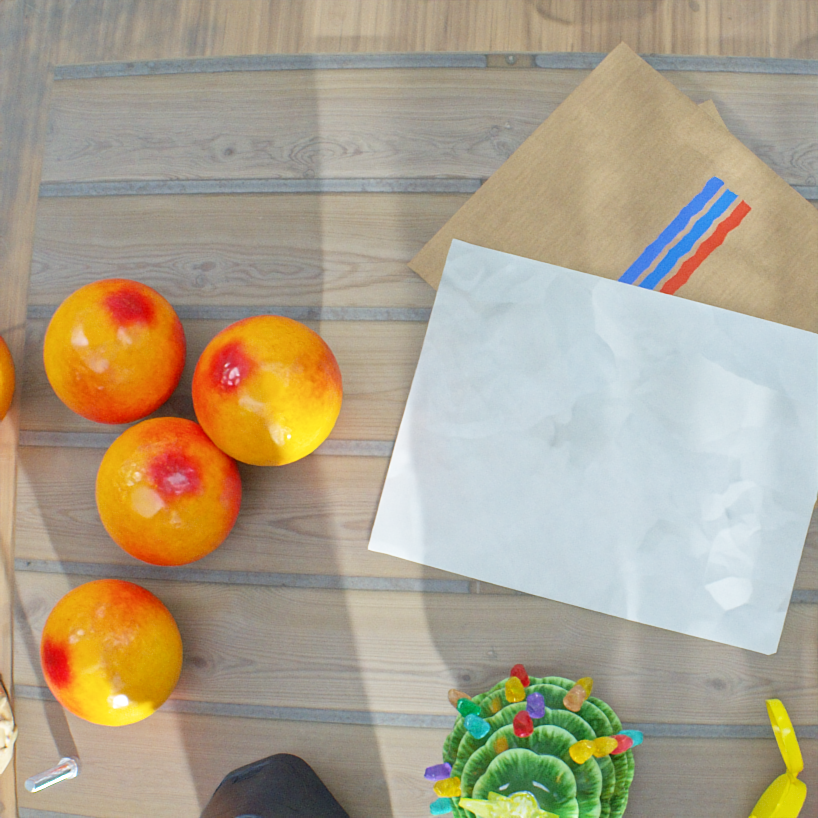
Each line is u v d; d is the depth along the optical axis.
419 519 0.659
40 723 0.650
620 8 0.687
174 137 0.679
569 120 0.678
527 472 0.661
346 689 0.652
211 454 0.610
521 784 0.545
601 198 0.673
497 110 0.680
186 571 0.658
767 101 0.680
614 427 0.661
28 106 0.683
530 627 0.655
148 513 0.590
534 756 0.555
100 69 0.683
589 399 0.662
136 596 0.610
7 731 0.636
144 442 0.599
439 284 0.668
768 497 0.658
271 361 0.597
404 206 0.675
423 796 0.647
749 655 0.654
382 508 0.659
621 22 0.686
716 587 0.655
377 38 0.686
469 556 0.657
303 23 0.687
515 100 0.680
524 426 0.662
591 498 0.659
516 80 0.681
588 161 0.675
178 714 0.651
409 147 0.678
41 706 0.651
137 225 0.674
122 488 0.591
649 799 0.647
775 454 0.659
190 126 0.679
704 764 0.649
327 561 0.658
